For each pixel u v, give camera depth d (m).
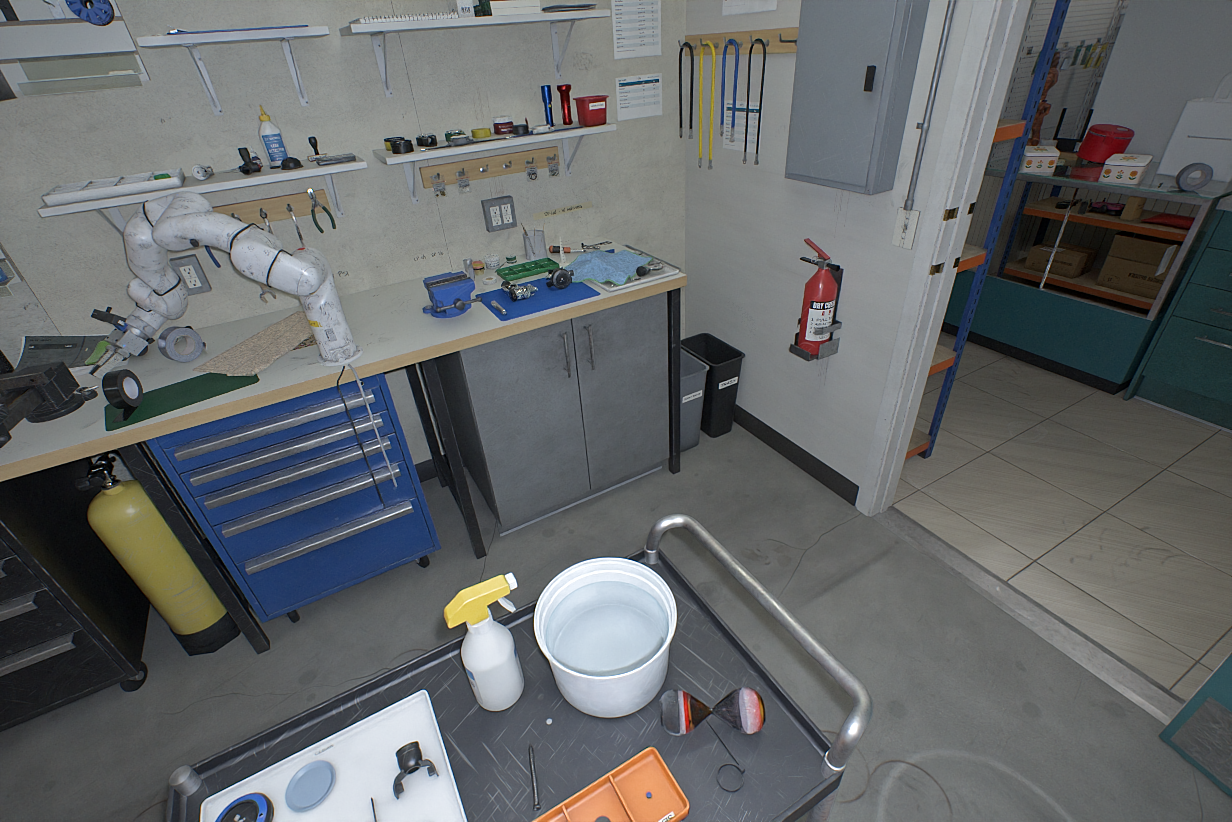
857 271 1.926
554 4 1.998
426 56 1.883
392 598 2.067
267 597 1.825
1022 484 2.336
